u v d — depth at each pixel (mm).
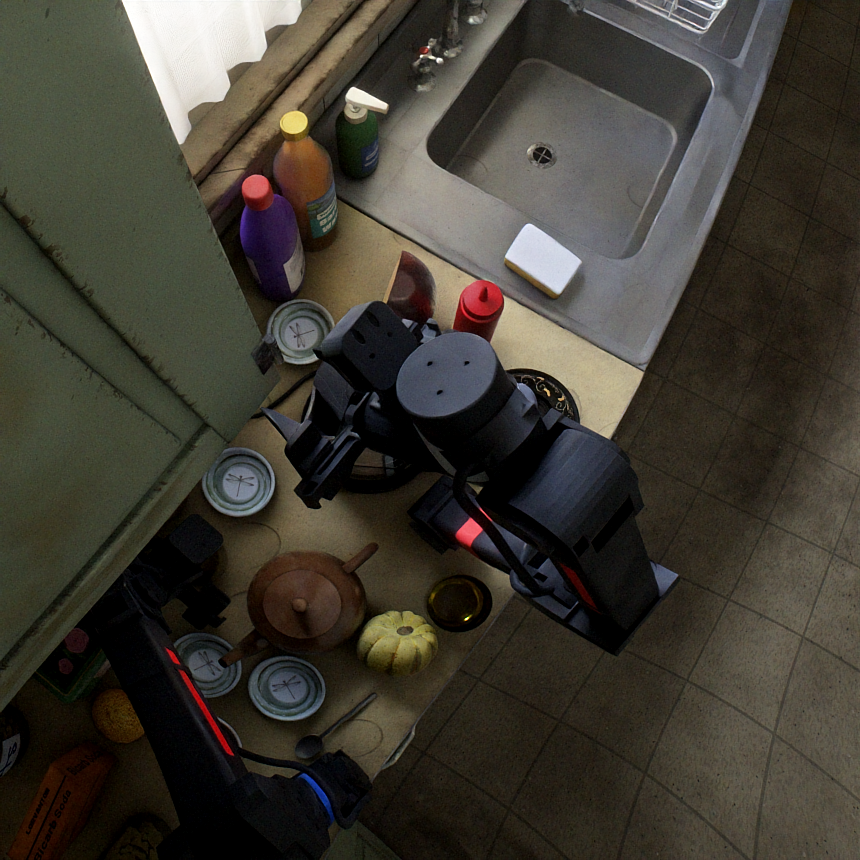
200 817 370
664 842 1125
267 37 1052
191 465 430
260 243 933
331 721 709
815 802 1147
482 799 1189
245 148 994
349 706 722
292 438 485
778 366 1766
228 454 928
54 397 263
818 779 1164
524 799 1183
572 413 878
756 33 1320
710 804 1153
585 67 1466
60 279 243
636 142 1397
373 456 791
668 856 1114
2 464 249
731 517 1537
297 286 1052
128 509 391
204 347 360
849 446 1588
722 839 1123
